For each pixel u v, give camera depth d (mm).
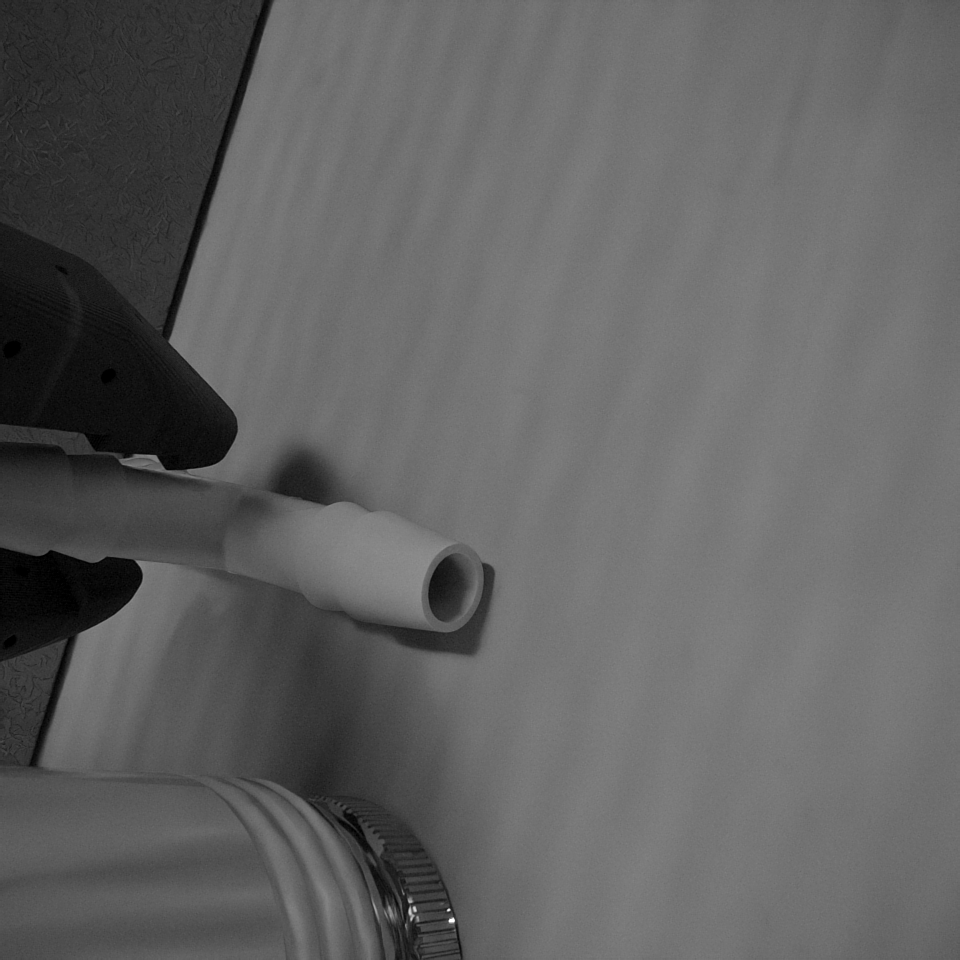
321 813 96
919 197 81
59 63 138
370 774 108
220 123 152
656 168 99
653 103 101
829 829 76
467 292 113
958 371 77
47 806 75
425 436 113
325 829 91
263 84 151
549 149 109
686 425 91
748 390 88
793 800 78
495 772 97
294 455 127
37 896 67
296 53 146
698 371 92
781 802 79
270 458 130
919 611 75
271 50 151
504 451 105
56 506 100
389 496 115
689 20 101
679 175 97
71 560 119
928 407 78
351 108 135
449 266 116
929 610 74
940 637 74
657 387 94
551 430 101
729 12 98
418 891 95
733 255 92
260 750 120
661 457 92
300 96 143
